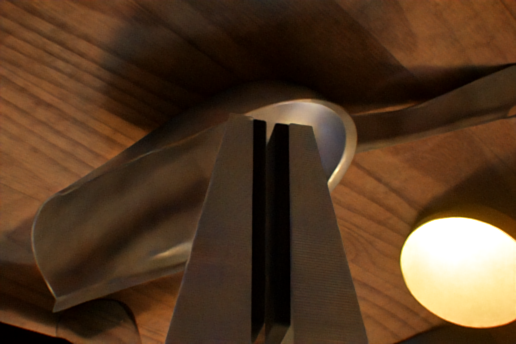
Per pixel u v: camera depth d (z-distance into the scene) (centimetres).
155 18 33.1
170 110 37.0
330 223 12.7
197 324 11.3
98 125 36.4
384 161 44.2
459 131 44.2
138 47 33.9
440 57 39.5
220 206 12.4
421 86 40.7
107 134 36.9
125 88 35.3
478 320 49.7
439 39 38.6
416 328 59.7
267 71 37.0
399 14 36.7
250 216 12.4
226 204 12.5
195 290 11.6
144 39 33.7
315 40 36.4
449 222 47.0
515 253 46.4
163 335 50.5
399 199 47.1
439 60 39.7
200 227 12.2
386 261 51.6
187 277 11.6
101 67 34.1
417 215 48.9
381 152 43.5
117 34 33.1
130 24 32.9
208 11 33.6
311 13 35.2
